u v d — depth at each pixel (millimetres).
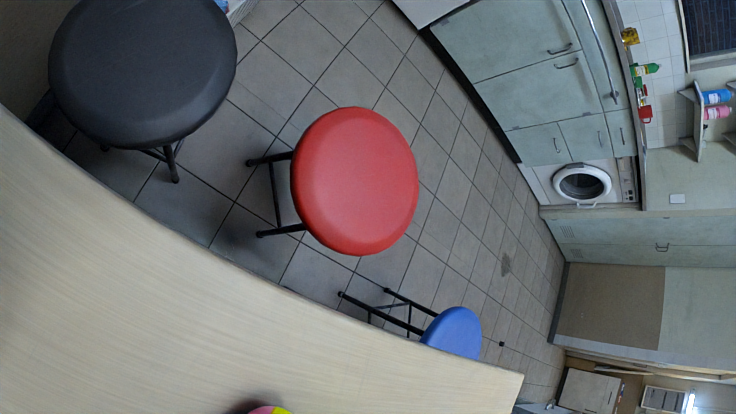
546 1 869
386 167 565
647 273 2038
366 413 162
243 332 120
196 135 716
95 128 263
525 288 2036
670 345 1562
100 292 82
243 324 121
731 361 1070
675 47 1007
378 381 169
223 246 758
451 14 1139
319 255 956
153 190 639
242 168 803
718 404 1486
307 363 140
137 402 84
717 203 1124
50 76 216
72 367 69
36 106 384
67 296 73
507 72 1275
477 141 1623
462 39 1220
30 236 64
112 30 260
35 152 66
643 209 1534
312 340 143
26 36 250
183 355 101
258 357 123
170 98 323
